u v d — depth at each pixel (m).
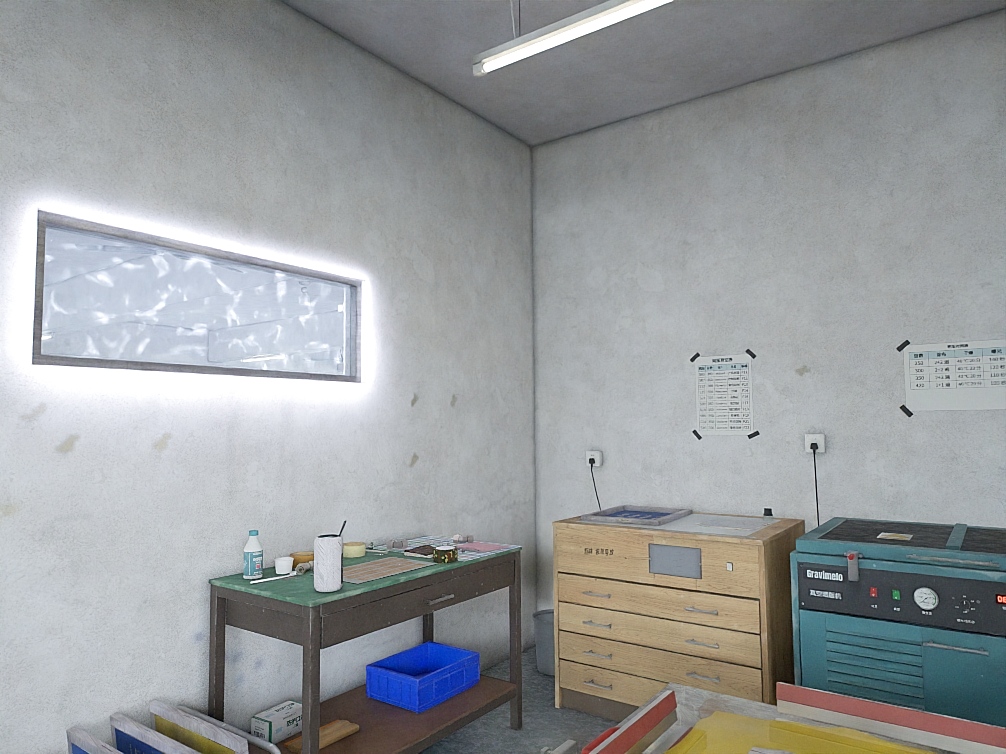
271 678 2.712
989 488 2.949
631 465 3.928
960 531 2.672
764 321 3.535
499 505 3.983
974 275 3.019
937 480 3.061
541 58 3.376
